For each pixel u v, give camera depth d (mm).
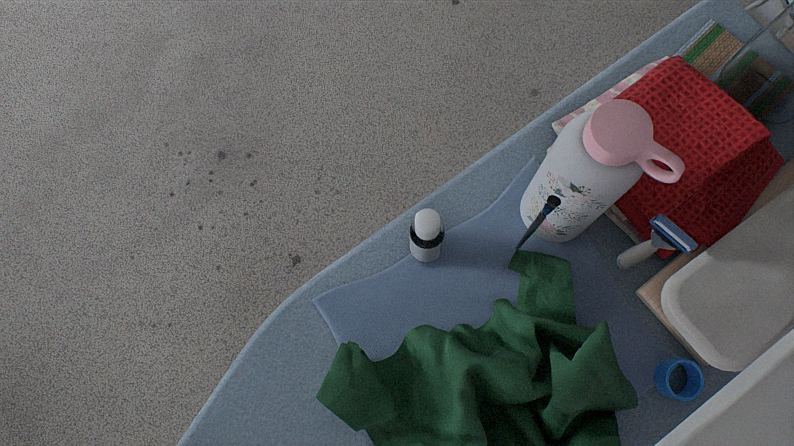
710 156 628
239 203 1596
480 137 1643
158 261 1556
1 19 1741
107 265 1554
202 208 1593
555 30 1727
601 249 660
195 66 1702
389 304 644
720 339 524
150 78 1692
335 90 1681
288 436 610
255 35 1727
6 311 1524
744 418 250
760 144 630
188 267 1552
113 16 1744
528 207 628
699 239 639
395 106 1668
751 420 250
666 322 627
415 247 607
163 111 1666
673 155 456
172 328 1511
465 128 1650
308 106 1669
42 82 1690
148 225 1581
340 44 1719
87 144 1641
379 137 1644
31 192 1606
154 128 1653
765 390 253
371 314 641
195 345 1500
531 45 1715
